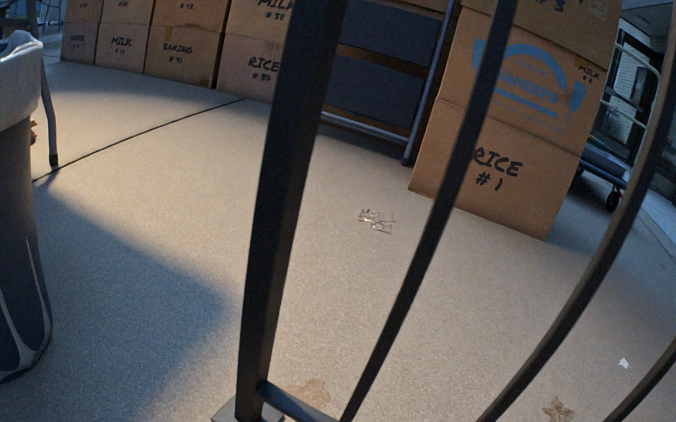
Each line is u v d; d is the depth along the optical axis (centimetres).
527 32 91.3
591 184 222.8
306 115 23.9
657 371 17.5
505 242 105.3
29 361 34.2
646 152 15.1
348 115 160.6
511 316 74.1
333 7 20.8
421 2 131.7
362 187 114.7
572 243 118.5
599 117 481.6
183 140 116.1
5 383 30.7
